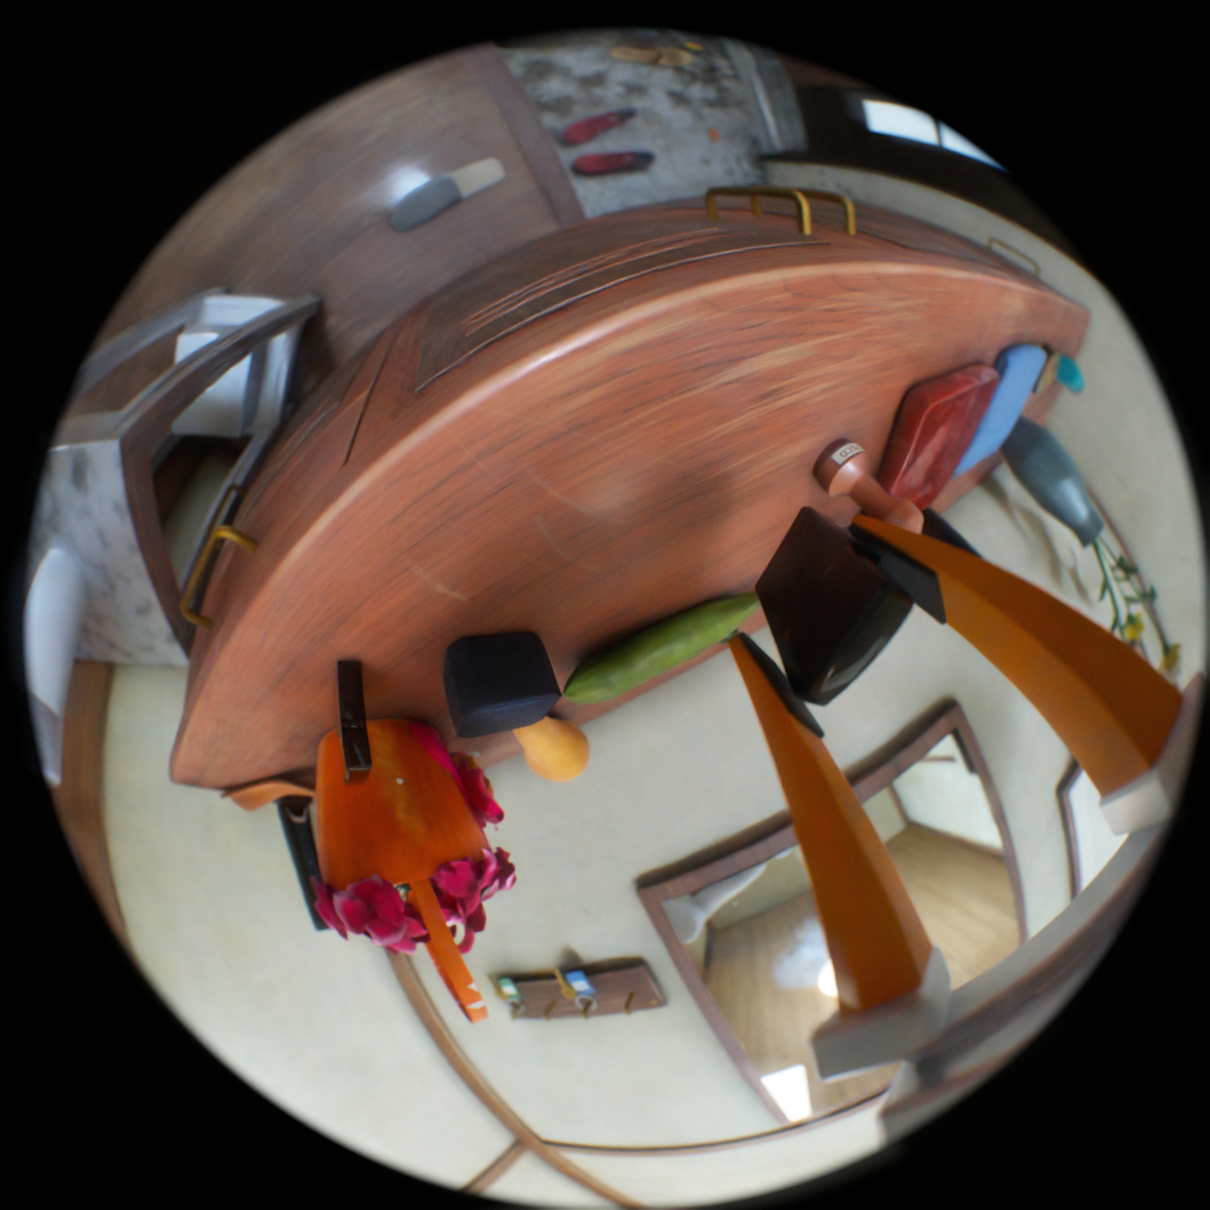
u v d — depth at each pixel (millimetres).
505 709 163
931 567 56
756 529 200
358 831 143
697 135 288
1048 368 99
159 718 199
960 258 87
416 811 170
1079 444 216
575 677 230
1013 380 112
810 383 113
